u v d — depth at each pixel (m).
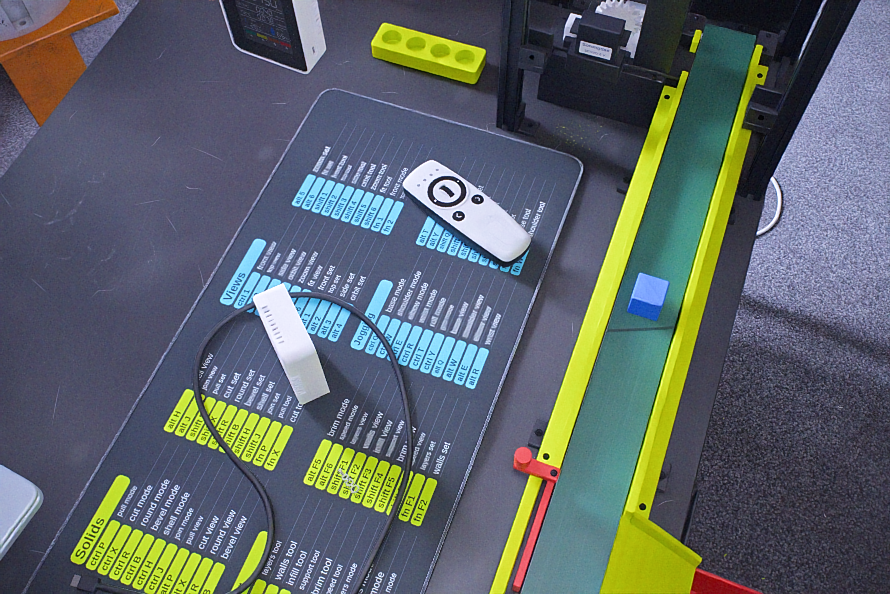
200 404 0.753
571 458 0.659
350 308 0.798
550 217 0.851
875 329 1.632
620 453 0.661
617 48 0.816
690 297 0.713
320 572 0.687
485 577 0.687
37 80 1.264
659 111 0.843
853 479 1.491
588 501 0.643
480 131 0.906
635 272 0.740
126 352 0.789
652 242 0.754
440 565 0.692
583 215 0.857
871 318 1.644
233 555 0.694
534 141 0.903
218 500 0.716
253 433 0.745
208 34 0.986
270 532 0.697
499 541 0.701
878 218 1.755
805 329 1.634
